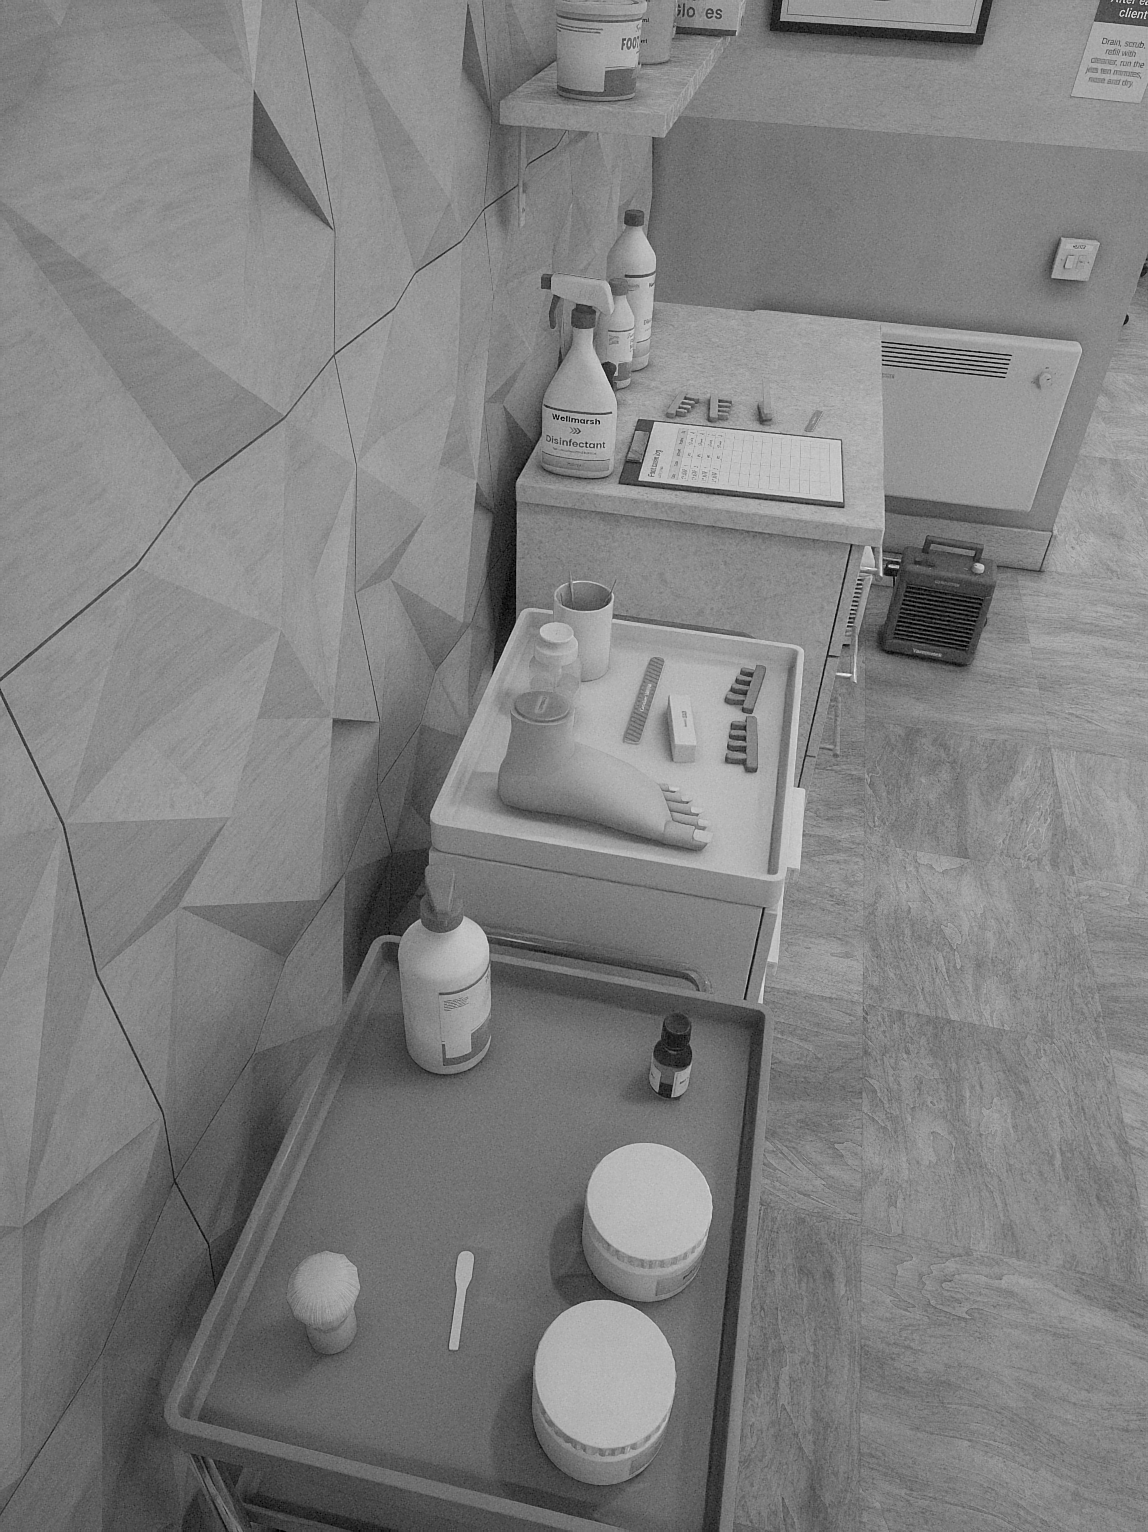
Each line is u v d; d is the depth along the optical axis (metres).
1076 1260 1.636
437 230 1.229
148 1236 0.939
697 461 1.671
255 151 0.840
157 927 0.886
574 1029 0.982
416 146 1.121
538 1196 0.862
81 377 0.673
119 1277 0.884
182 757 0.854
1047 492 3.042
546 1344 0.718
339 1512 0.889
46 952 0.705
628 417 1.798
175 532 0.800
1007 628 2.940
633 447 1.684
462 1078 0.940
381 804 1.407
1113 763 2.523
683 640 1.425
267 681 0.974
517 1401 0.750
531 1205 0.856
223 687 0.891
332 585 1.101
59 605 0.681
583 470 1.616
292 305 0.923
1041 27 2.419
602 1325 0.728
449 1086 0.934
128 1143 0.873
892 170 2.643
